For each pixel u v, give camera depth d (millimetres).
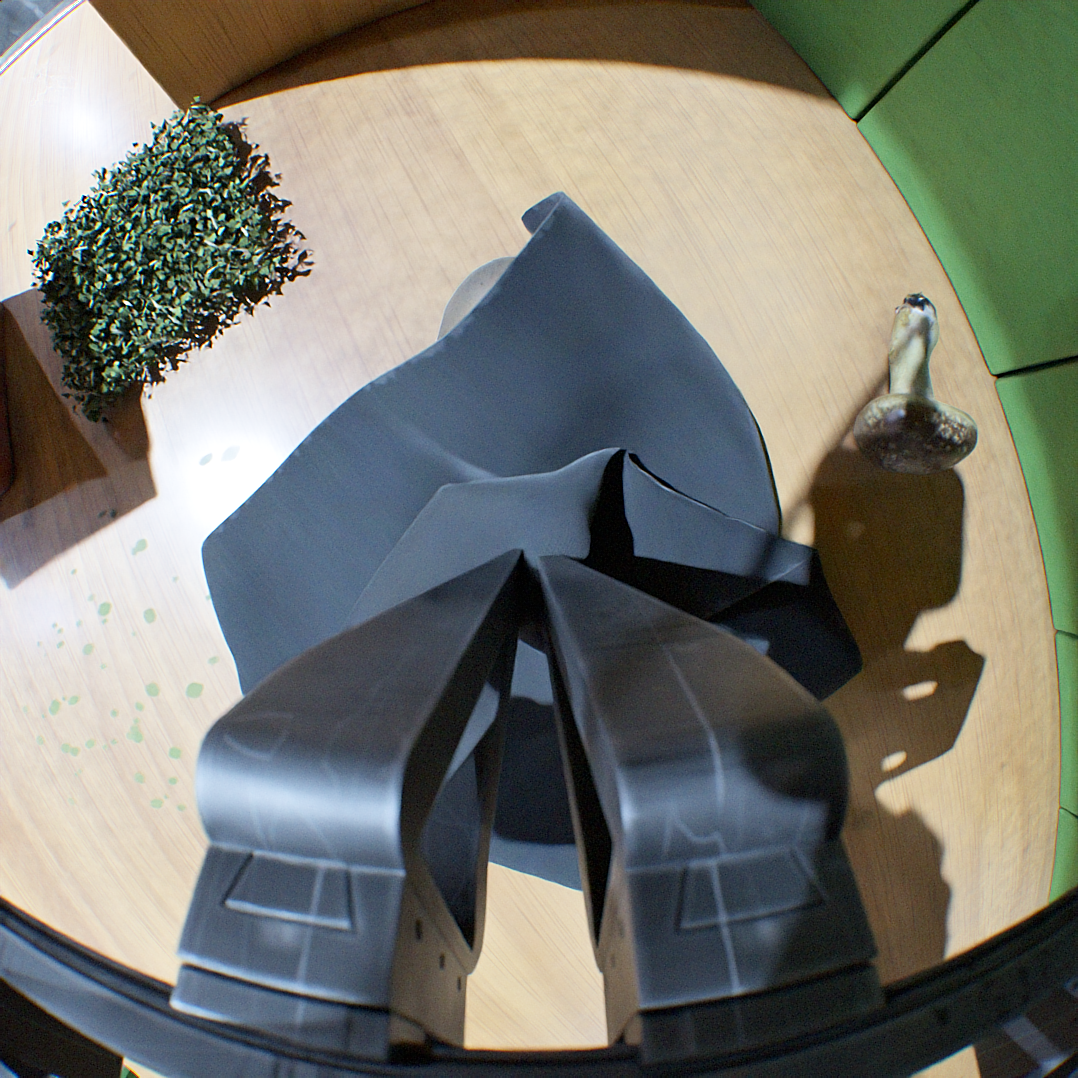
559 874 143
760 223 146
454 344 98
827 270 148
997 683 162
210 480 142
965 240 132
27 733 141
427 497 132
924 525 155
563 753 86
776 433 150
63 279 118
